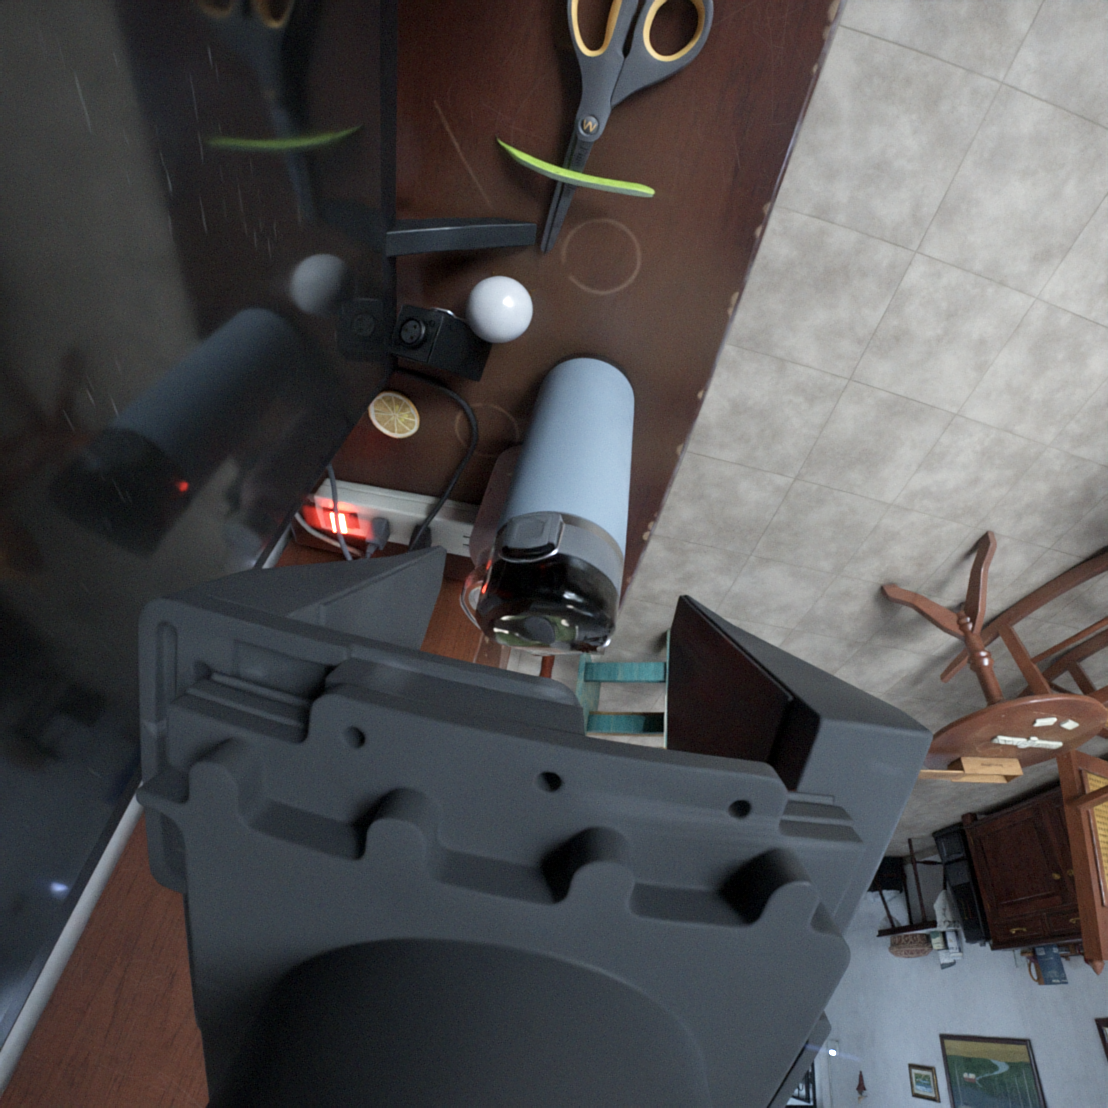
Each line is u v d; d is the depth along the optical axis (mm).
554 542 275
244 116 156
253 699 57
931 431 1143
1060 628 1559
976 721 1038
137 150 119
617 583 297
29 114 88
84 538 137
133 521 158
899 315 969
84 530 137
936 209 810
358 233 272
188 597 65
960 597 1529
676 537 1539
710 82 279
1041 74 626
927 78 672
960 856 3010
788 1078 70
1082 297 847
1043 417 1048
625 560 613
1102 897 1010
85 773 147
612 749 51
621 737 2564
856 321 1000
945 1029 2868
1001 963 2668
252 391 215
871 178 801
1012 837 2568
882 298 953
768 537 1482
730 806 53
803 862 51
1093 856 1042
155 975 374
